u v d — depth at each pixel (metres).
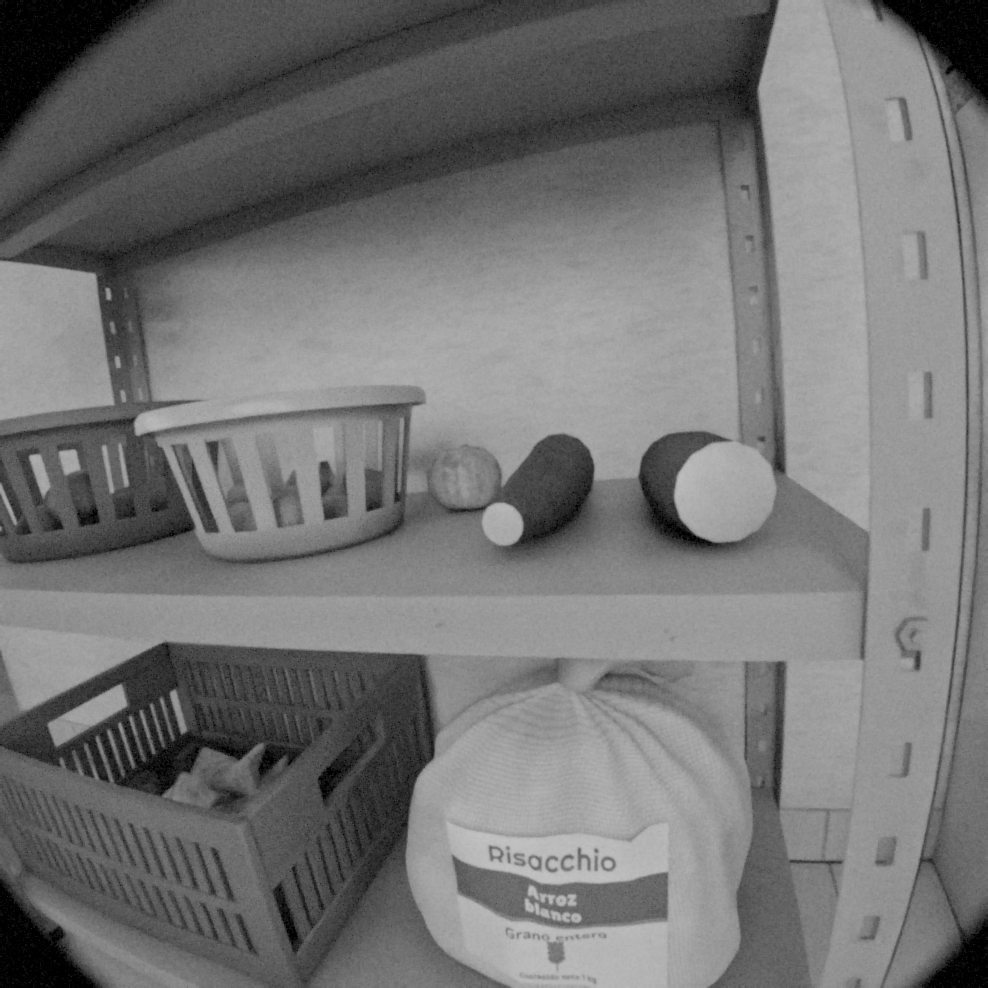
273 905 0.396
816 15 0.454
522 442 0.628
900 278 0.178
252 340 0.701
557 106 0.502
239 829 0.375
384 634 0.272
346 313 0.656
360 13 0.339
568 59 0.425
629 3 0.323
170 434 0.344
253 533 0.357
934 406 0.183
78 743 0.622
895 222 0.174
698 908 0.361
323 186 0.616
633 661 0.438
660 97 0.496
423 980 0.424
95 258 0.696
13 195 0.468
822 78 0.468
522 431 0.626
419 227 0.610
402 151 0.563
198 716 0.793
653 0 0.320
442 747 0.478
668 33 0.393
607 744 0.393
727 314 0.541
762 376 0.535
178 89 0.384
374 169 0.596
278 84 0.398
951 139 0.445
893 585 0.199
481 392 0.630
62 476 0.437
